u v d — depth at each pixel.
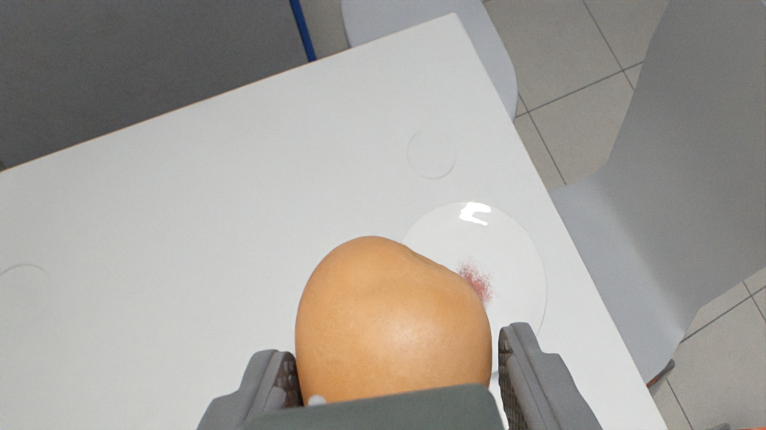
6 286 0.457
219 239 0.500
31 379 0.440
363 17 0.975
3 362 0.440
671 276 0.856
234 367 0.470
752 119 0.652
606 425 0.514
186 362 0.464
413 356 0.117
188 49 0.641
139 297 0.473
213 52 0.660
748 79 0.636
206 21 0.627
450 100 0.588
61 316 0.457
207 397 0.459
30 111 0.598
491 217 0.537
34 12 0.531
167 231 0.493
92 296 0.466
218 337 0.475
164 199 0.501
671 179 0.801
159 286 0.478
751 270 0.739
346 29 0.966
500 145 0.582
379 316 0.115
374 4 0.986
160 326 0.469
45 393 0.439
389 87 0.579
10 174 0.484
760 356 1.427
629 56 1.645
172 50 0.631
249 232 0.507
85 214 0.485
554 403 0.108
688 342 1.402
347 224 0.526
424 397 0.050
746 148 0.676
